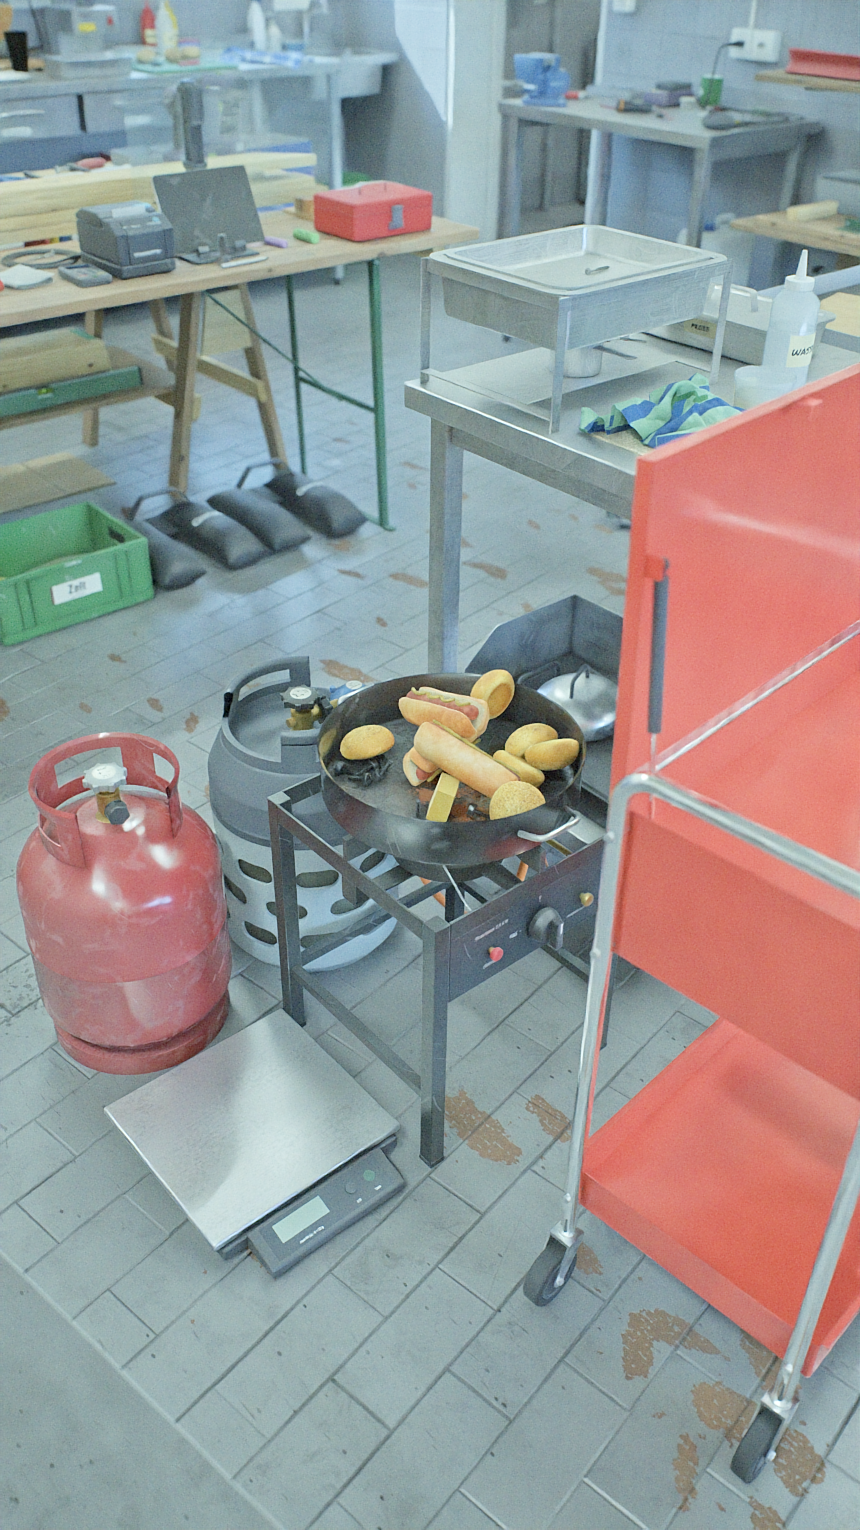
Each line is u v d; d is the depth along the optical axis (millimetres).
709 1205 1557
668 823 1294
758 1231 1528
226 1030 1982
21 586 2924
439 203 5864
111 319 5254
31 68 4785
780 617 1344
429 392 1923
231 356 4854
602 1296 1613
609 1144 1603
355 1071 1916
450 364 4802
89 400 3494
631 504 1739
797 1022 1170
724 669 1295
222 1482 1418
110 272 2779
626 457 1706
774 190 4532
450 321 5285
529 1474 1430
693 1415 1487
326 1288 1617
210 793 1999
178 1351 1545
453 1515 1392
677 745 1281
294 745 1847
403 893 2258
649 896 1243
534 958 2124
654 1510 1400
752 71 4431
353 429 4208
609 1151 1614
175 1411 1484
